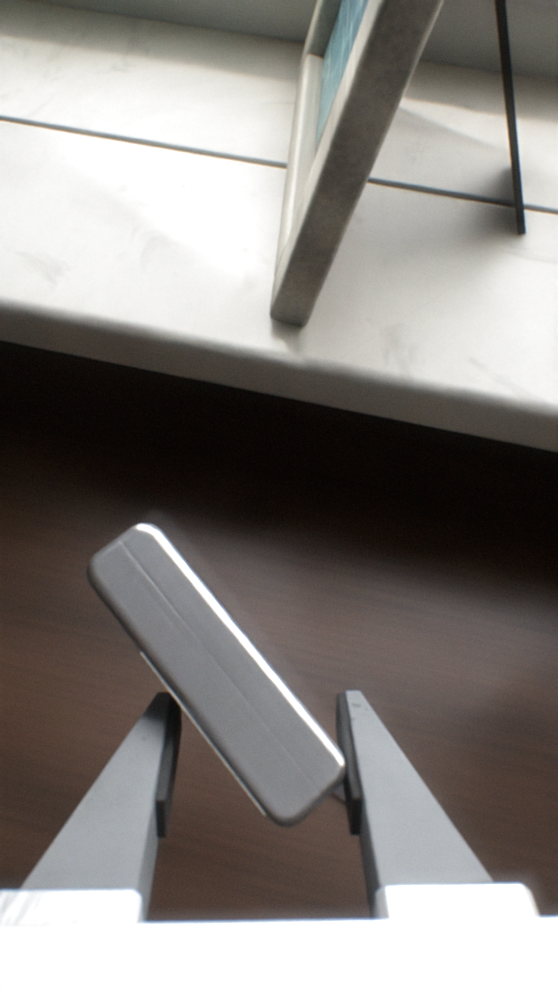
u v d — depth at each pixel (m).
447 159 0.322
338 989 0.095
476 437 0.351
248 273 0.288
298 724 0.156
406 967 0.098
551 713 0.289
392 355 0.269
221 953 0.099
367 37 0.185
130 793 0.147
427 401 0.267
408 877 0.129
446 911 0.121
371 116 0.201
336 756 0.155
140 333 0.275
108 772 0.152
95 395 0.360
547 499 0.335
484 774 0.278
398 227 0.301
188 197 0.308
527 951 0.100
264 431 0.351
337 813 0.271
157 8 0.365
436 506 0.333
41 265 0.288
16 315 0.281
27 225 0.299
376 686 0.293
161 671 0.160
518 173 0.276
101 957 0.099
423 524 0.328
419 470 0.342
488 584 0.315
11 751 0.280
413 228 0.301
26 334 0.289
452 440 0.350
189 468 0.340
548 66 0.345
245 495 0.334
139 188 0.310
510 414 0.263
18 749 0.280
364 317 0.278
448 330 0.275
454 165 0.320
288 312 0.267
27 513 0.328
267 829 0.268
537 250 0.296
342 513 0.330
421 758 0.281
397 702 0.291
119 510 0.330
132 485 0.336
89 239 0.295
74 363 0.369
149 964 0.098
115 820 0.140
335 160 0.214
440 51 0.351
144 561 0.168
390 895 0.123
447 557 0.321
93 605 0.308
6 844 0.265
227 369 0.278
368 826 0.141
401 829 0.139
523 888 0.125
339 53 0.280
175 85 0.344
